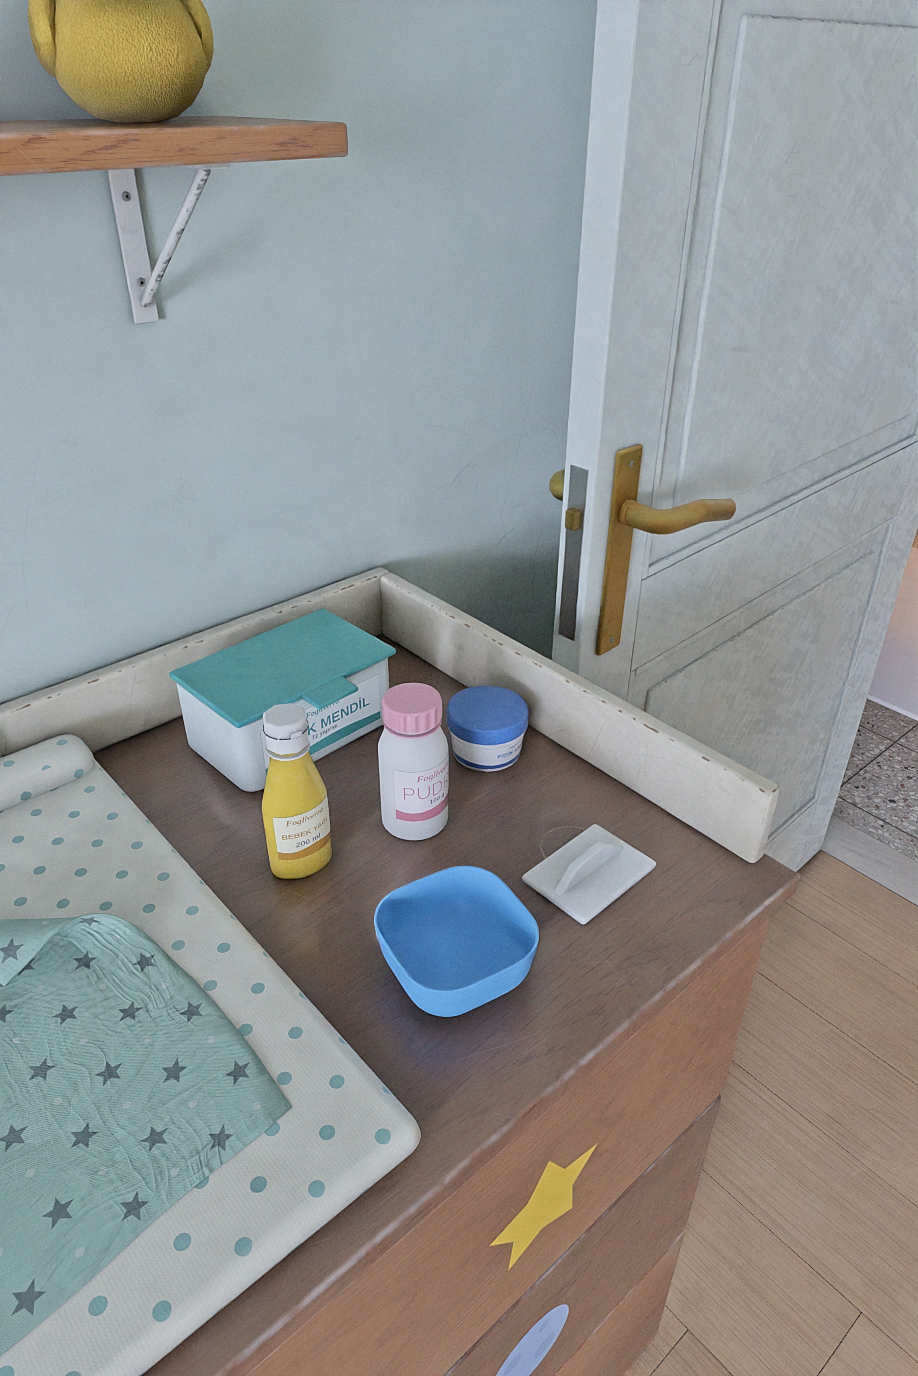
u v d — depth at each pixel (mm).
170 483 822
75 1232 479
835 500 1293
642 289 820
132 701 860
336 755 856
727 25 768
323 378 882
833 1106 1490
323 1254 493
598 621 993
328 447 918
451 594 1128
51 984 610
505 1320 717
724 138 823
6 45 614
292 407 872
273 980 613
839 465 1270
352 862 739
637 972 649
